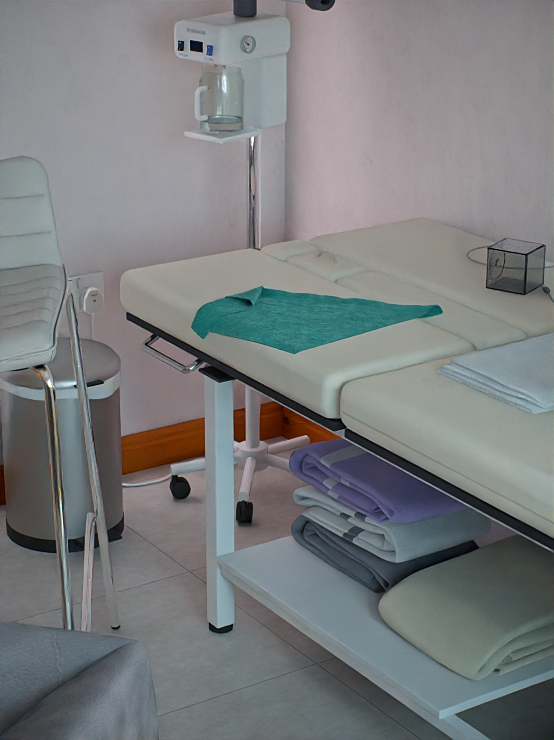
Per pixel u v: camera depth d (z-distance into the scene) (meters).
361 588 3.243
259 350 2.964
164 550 3.768
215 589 3.395
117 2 3.802
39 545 3.756
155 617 3.488
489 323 3.044
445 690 2.904
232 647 3.376
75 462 3.694
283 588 3.242
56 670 1.879
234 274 3.306
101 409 3.693
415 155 3.743
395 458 2.715
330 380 2.815
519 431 2.583
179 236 4.060
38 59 3.738
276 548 3.398
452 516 3.247
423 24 3.639
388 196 3.850
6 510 3.827
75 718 1.746
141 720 1.878
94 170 3.888
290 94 4.091
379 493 3.171
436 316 3.084
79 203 3.891
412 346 2.931
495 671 2.950
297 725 3.116
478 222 3.611
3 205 3.080
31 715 1.792
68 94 3.800
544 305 3.138
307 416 2.902
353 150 3.926
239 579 3.326
